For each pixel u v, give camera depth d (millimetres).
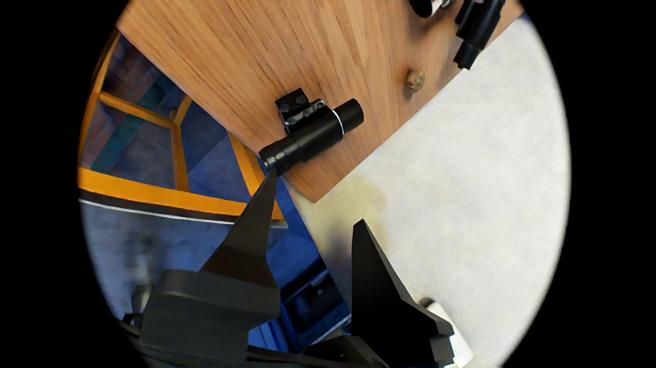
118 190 213
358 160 329
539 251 251
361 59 215
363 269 146
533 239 260
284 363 70
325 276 3089
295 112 191
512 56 371
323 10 165
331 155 286
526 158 302
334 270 357
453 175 339
